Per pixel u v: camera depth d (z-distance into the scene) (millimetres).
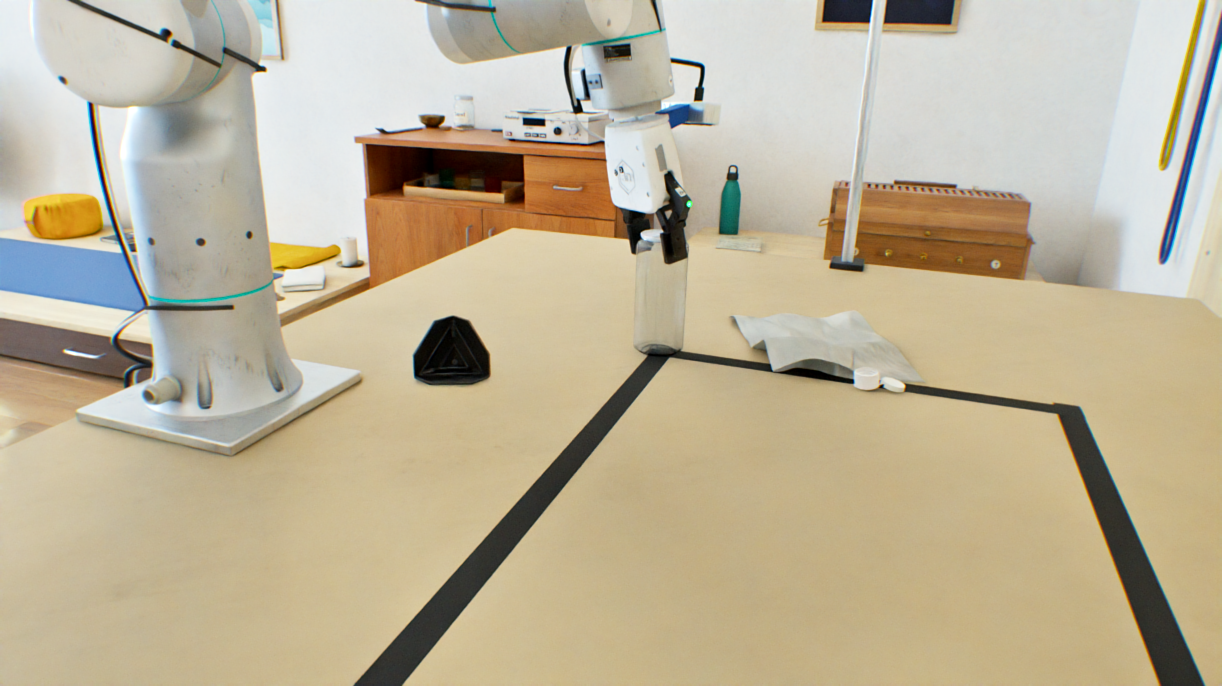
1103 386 968
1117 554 635
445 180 3252
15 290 3029
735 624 548
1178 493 728
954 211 2363
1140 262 2134
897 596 581
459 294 1268
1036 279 2458
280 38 3462
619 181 967
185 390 797
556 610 558
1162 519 685
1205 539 657
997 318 1216
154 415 805
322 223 3710
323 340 1057
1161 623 556
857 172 1429
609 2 776
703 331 1126
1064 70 2565
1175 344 1121
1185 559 630
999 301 1302
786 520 673
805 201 2966
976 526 670
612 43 862
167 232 748
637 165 921
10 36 3980
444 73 3275
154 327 795
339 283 3230
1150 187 2132
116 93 643
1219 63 1775
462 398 893
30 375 2774
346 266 3447
